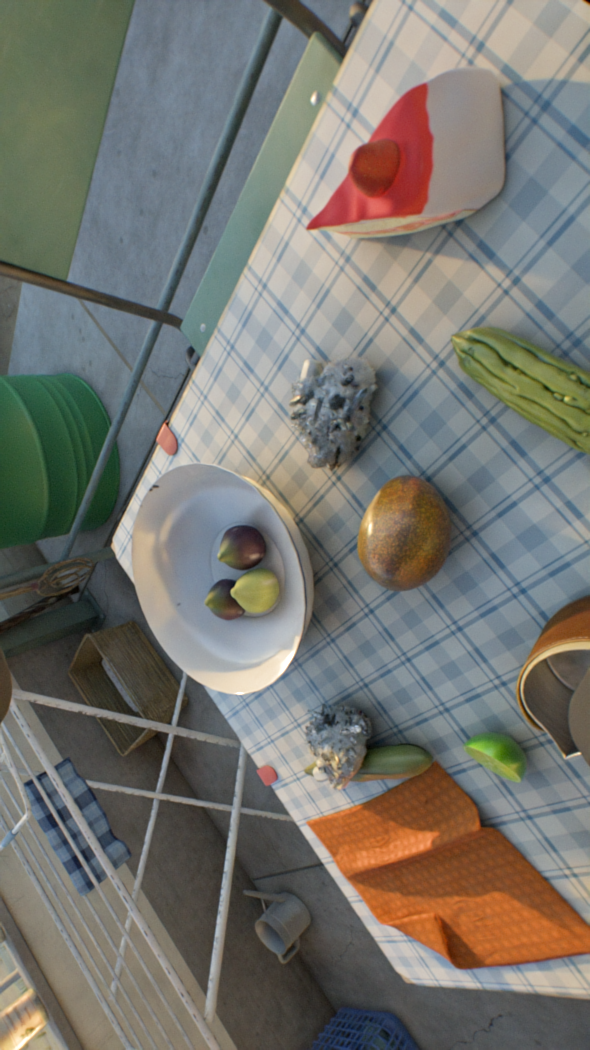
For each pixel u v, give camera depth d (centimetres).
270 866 206.4
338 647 54.6
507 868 49.1
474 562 41.7
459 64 32.2
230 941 203.3
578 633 31.4
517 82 30.6
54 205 68.7
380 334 40.7
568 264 31.8
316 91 62.9
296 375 47.0
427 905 58.1
